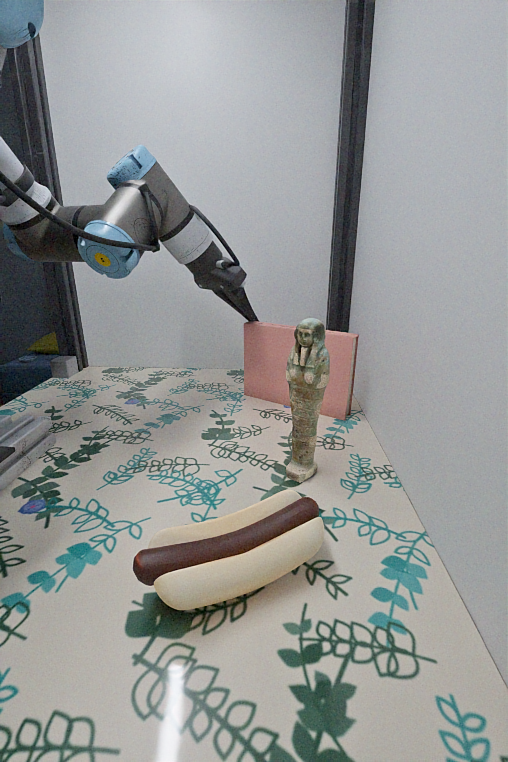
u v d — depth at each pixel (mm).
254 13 564
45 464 427
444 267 302
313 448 392
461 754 176
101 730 186
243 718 192
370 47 542
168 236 465
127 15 572
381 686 207
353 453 456
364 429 518
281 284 714
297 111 610
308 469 399
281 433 505
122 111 622
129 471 416
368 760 175
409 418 376
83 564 290
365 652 226
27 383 2095
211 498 371
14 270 2843
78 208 396
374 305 518
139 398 623
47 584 271
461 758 175
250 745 181
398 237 419
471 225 260
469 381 260
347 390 527
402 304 403
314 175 644
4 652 223
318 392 362
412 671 215
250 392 630
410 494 367
